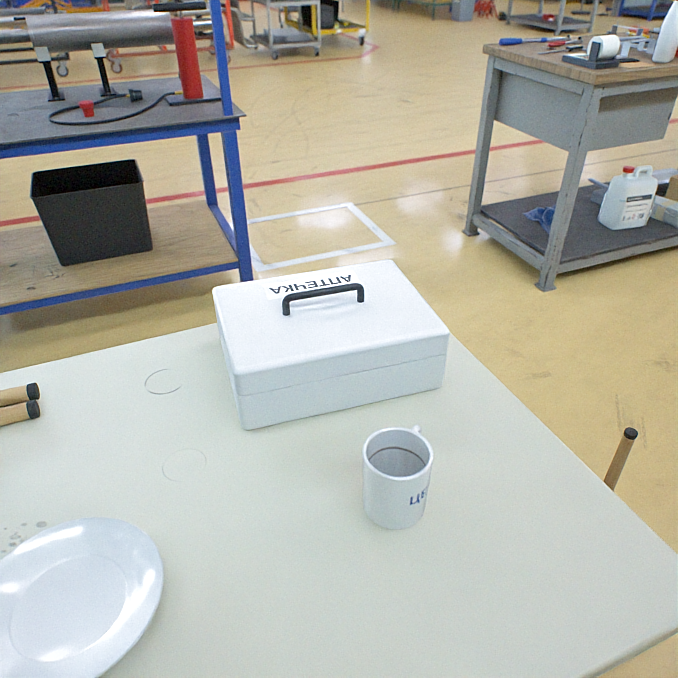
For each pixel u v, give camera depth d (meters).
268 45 6.887
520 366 2.099
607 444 1.781
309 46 7.745
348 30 7.452
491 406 0.850
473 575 0.630
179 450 0.785
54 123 1.897
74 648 0.566
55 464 0.766
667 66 2.070
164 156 4.069
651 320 2.334
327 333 0.818
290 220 3.162
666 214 2.750
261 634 0.580
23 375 0.920
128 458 0.774
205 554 0.654
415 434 0.675
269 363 0.763
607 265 2.712
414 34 8.510
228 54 6.704
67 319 2.380
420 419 0.830
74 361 0.949
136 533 0.656
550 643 0.570
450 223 3.110
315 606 0.603
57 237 2.171
